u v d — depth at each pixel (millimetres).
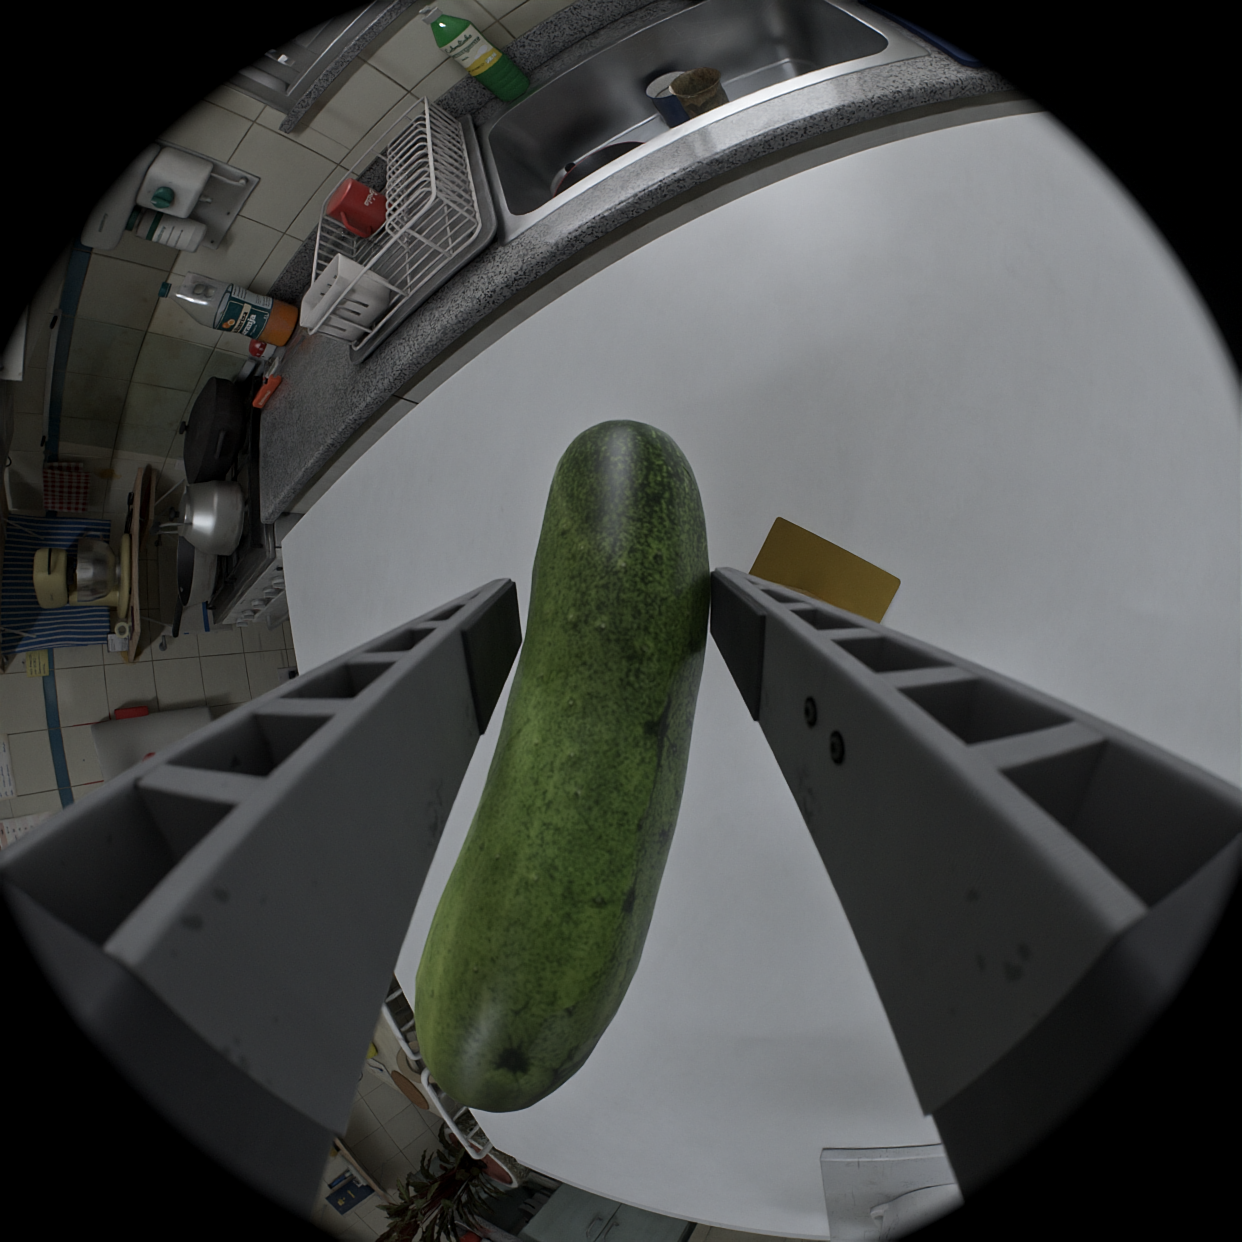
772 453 328
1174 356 158
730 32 359
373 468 562
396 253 592
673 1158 396
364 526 573
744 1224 341
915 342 268
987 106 233
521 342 435
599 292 389
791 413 319
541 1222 925
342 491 602
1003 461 248
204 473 827
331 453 713
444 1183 912
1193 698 176
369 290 518
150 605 1262
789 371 316
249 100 313
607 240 482
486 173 497
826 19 264
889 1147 266
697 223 337
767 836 342
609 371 389
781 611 67
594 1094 449
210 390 777
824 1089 309
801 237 296
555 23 366
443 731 60
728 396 341
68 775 851
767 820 342
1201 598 171
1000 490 251
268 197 526
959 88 208
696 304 346
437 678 60
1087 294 189
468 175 485
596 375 395
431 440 503
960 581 270
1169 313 151
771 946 341
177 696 1295
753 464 336
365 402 625
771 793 341
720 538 352
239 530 861
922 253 252
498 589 95
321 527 635
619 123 542
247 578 916
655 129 537
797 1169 314
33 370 478
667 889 386
